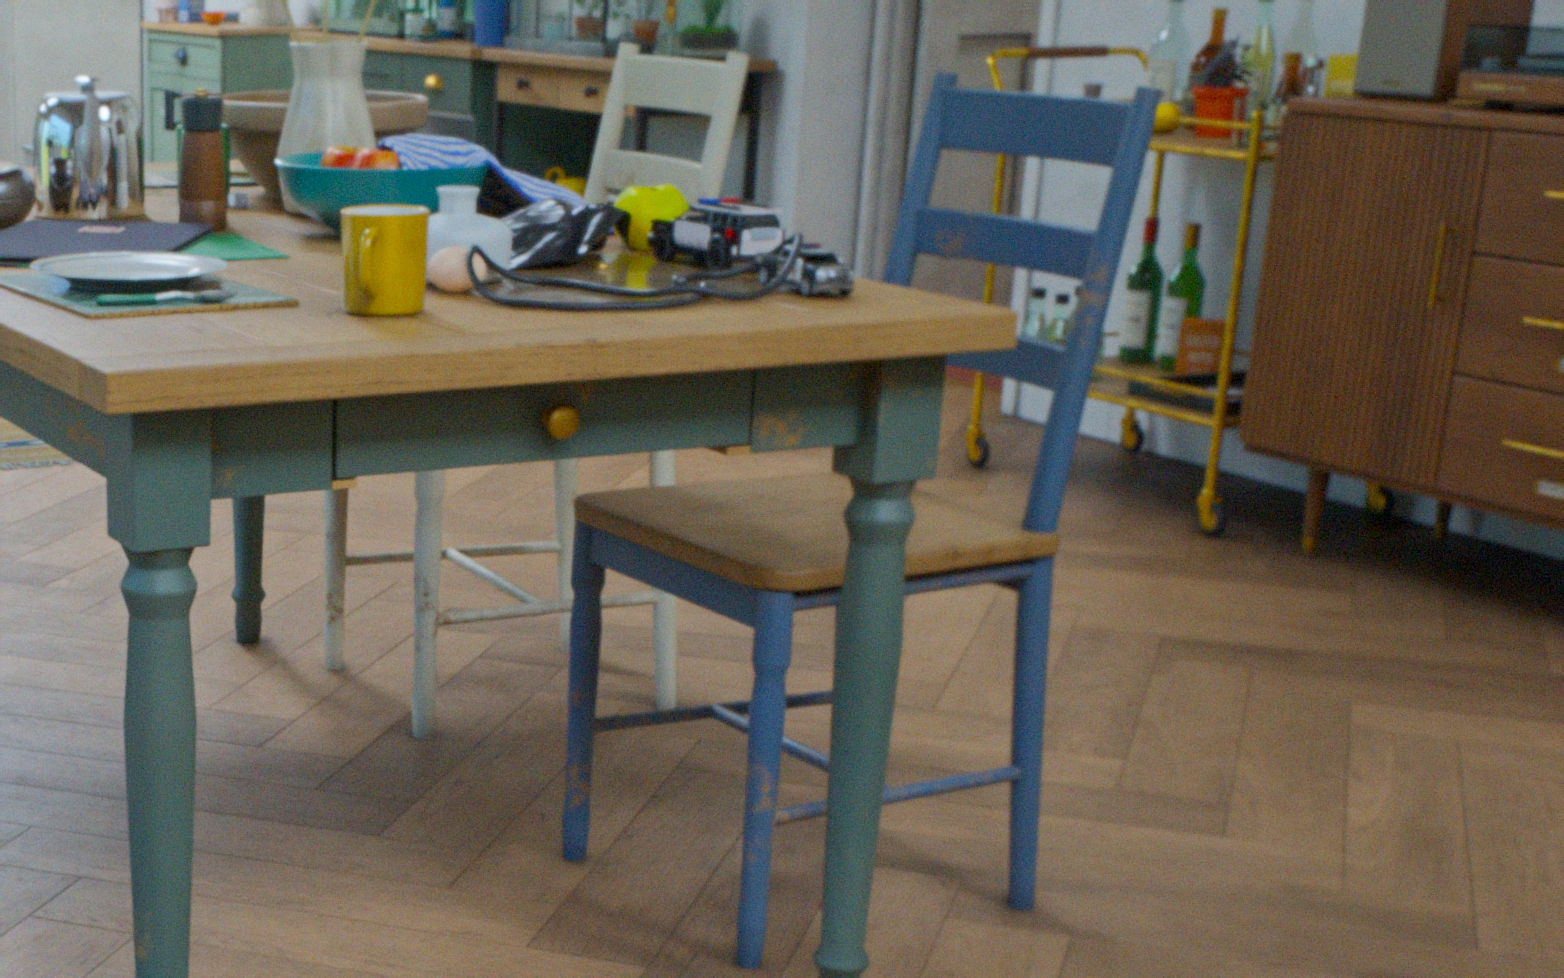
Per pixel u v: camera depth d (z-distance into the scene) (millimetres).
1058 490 2762
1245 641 4041
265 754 3508
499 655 3981
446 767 3450
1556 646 4006
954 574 2743
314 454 2207
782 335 2255
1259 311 4535
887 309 2350
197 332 2233
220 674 3885
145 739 2218
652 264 2661
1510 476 4075
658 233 2677
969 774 2852
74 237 2820
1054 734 3580
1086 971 2768
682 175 3560
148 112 9891
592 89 6721
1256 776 3400
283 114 3207
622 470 5334
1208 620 4164
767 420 2364
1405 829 3199
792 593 2640
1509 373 4053
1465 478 4158
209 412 2133
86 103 3026
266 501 5059
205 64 9296
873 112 6574
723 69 3442
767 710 2675
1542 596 4304
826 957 2592
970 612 4219
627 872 3064
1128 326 5274
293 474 2206
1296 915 2922
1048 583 2798
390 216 2280
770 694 2671
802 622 4162
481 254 2469
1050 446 2753
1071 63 5602
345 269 2323
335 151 2907
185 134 2949
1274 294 4496
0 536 4776
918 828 3209
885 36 6513
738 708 3118
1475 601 4274
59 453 5504
